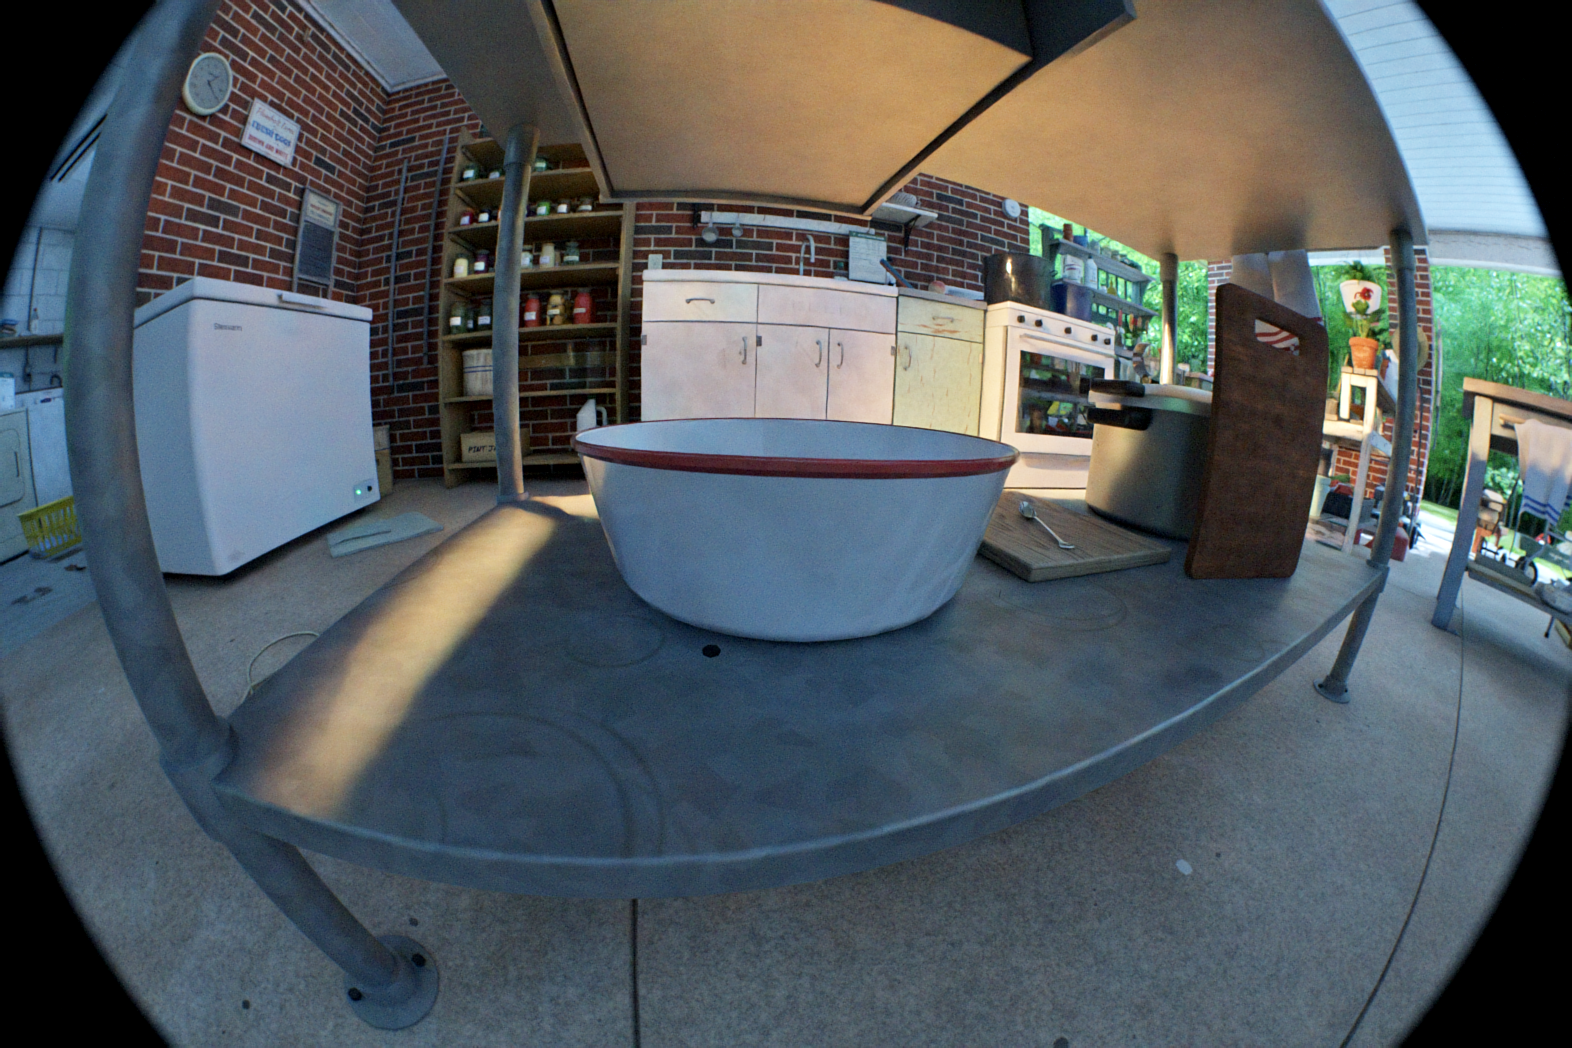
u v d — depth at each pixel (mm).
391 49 1096
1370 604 384
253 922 127
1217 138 328
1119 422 545
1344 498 1095
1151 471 553
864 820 158
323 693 178
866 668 269
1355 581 340
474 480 2122
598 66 289
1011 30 235
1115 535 489
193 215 540
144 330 399
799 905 318
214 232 679
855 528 246
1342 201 273
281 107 725
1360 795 233
